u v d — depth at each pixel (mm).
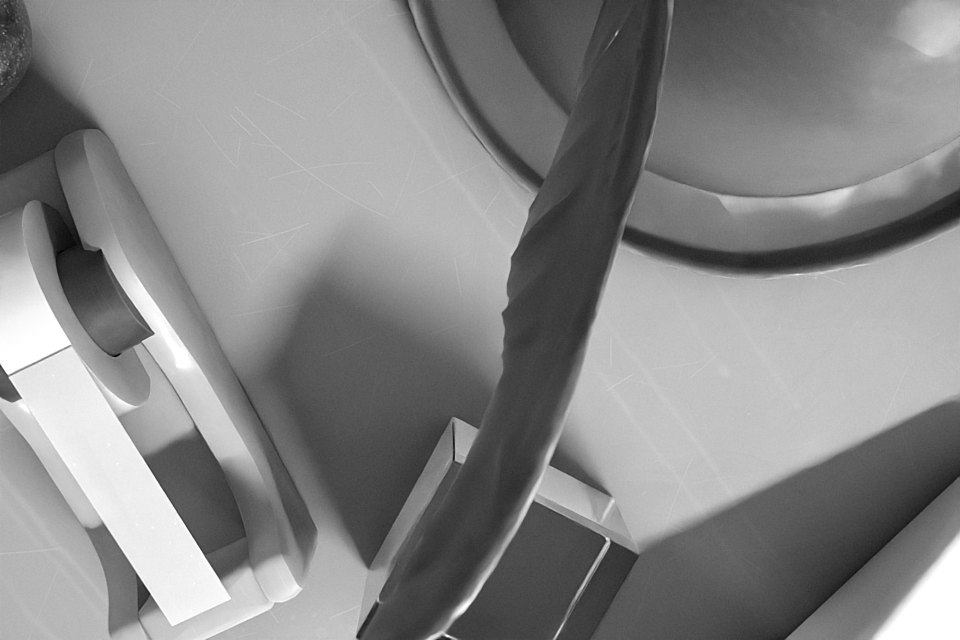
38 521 425
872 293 416
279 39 399
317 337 416
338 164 406
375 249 411
